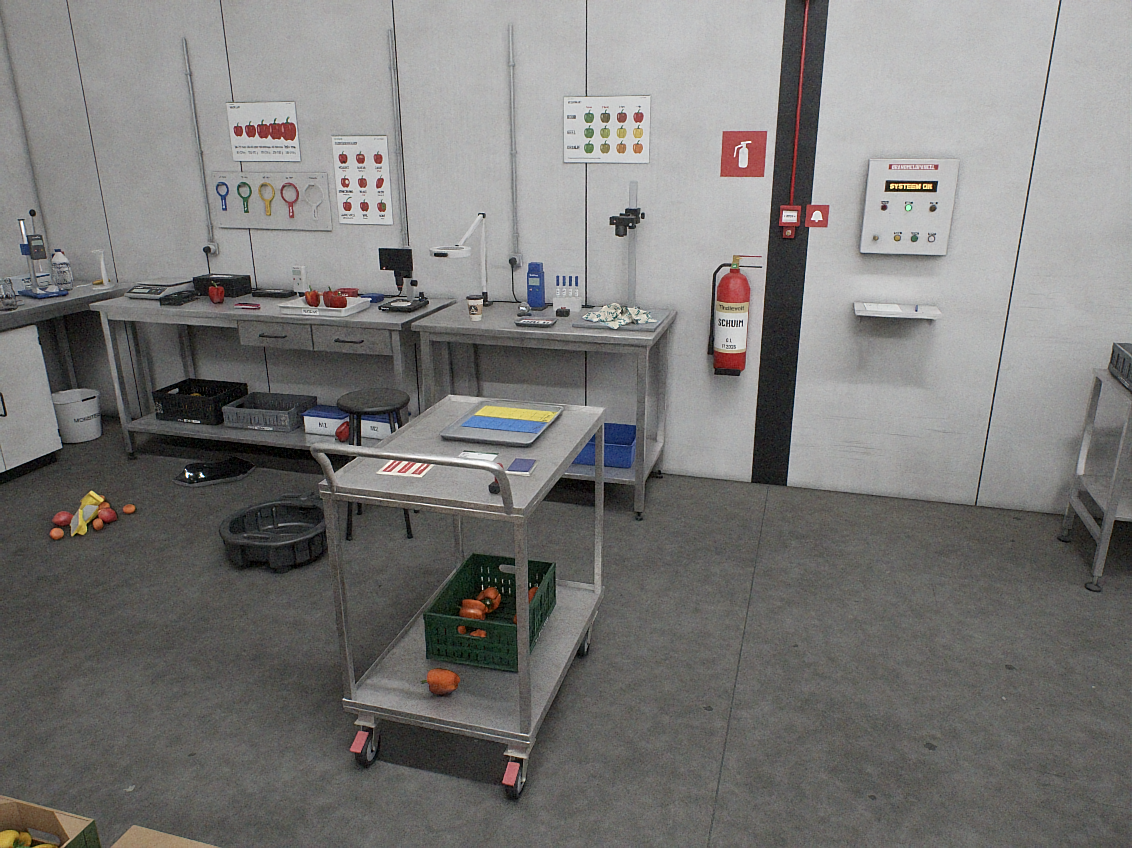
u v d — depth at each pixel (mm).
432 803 2245
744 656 2875
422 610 2769
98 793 2283
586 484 4306
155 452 4767
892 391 3984
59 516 3825
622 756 2413
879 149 3674
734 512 3979
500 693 2371
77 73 4675
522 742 2184
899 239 3682
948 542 3678
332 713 2597
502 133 4116
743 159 3840
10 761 2402
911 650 2906
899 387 3969
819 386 4073
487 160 4179
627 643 2951
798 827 2162
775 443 4221
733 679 2753
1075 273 3614
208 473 4425
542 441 2449
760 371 4127
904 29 3506
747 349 4114
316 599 3240
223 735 2503
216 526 3854
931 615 3117
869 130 3662
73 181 4909
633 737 2489
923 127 3600
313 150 4424
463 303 4339
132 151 4734
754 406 4194
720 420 4267
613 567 3474
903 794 2270
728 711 2600
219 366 5035
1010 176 3567
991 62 3457
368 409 3514
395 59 4149
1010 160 3549
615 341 3622
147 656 2887
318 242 4587
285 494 3810
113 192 4856
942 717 2570
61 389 5291
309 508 3753
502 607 2781
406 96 4192
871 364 3972
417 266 4467
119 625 3072
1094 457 3826
